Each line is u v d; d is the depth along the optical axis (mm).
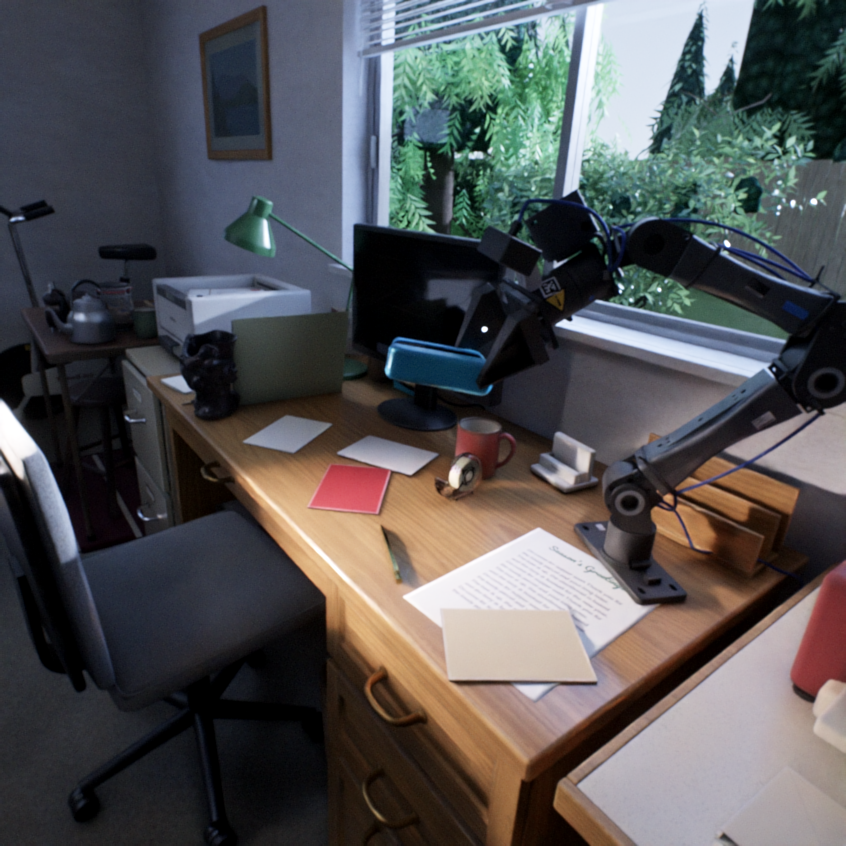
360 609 787
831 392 687
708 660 839
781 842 486
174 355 1842
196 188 2787
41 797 1270
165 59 2794
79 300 1946
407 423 1307
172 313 1743
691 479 932
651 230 686
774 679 659
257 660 1626
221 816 1172
